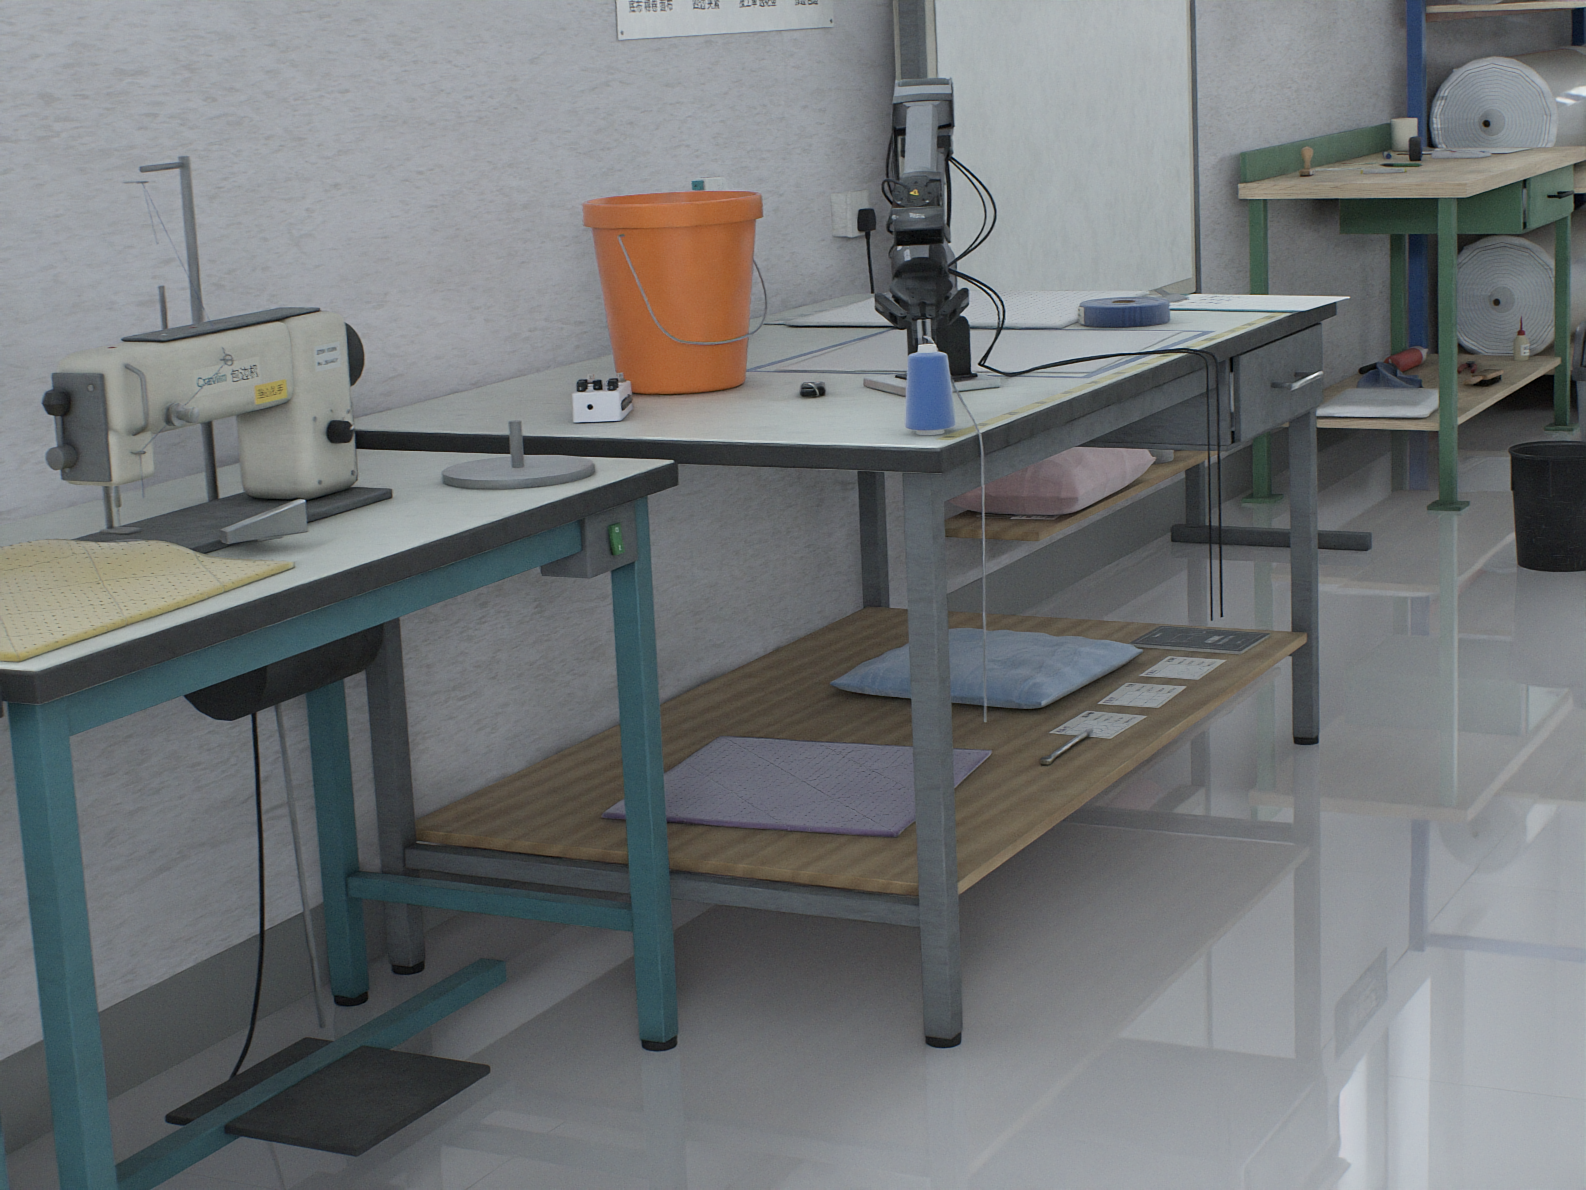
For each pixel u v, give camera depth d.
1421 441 8.384
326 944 4.057
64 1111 2.723
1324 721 5.255
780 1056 3.703
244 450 3.373
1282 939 4.064
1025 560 6.316
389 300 4.122
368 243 4.069
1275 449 7.903
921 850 3.662
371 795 4.145
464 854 4.006
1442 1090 3.480
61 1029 2.703
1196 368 4.332
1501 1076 3.515
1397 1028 3.695
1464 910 4.151
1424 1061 3.577
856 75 5.448
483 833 4.042
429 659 4.261
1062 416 3.852
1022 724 4.508
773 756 4.360
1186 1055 3.639
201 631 2.793
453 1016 3.908
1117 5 6.293
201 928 3.809
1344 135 8.124
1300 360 4.822
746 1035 3.785
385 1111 3.316
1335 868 4.379
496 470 3.529
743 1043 3.756
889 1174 3.312
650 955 3.716
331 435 3.361
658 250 4.019
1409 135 8.427
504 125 4.367
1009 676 4.635
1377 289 8.762
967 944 4.109
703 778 4.254
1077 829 4.650
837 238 5.411
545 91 4.466
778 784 4.202
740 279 4.084
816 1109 3.519
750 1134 3.450
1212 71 7.287
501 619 4.432
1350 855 4.440
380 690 4.006
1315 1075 3.550
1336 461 8.102
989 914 4.239
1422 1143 3.324
